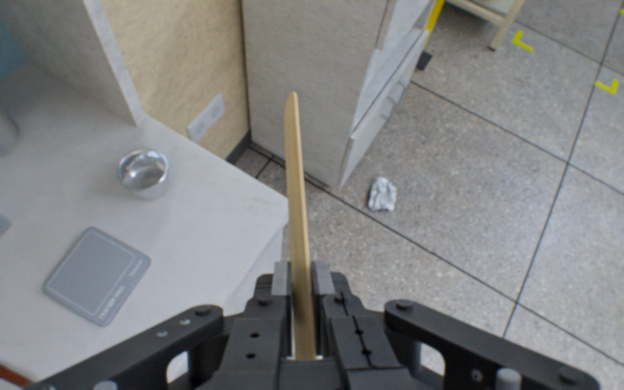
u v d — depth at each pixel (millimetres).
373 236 1529
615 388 1356
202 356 124
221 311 129
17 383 428
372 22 910
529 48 2007
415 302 133
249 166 1617
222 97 1267
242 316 125
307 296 163
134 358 104
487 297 1461
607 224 1622
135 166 551
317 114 1259
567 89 1912
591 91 1921
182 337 114
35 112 591
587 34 2091
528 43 2022
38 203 532
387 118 1460
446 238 1546
